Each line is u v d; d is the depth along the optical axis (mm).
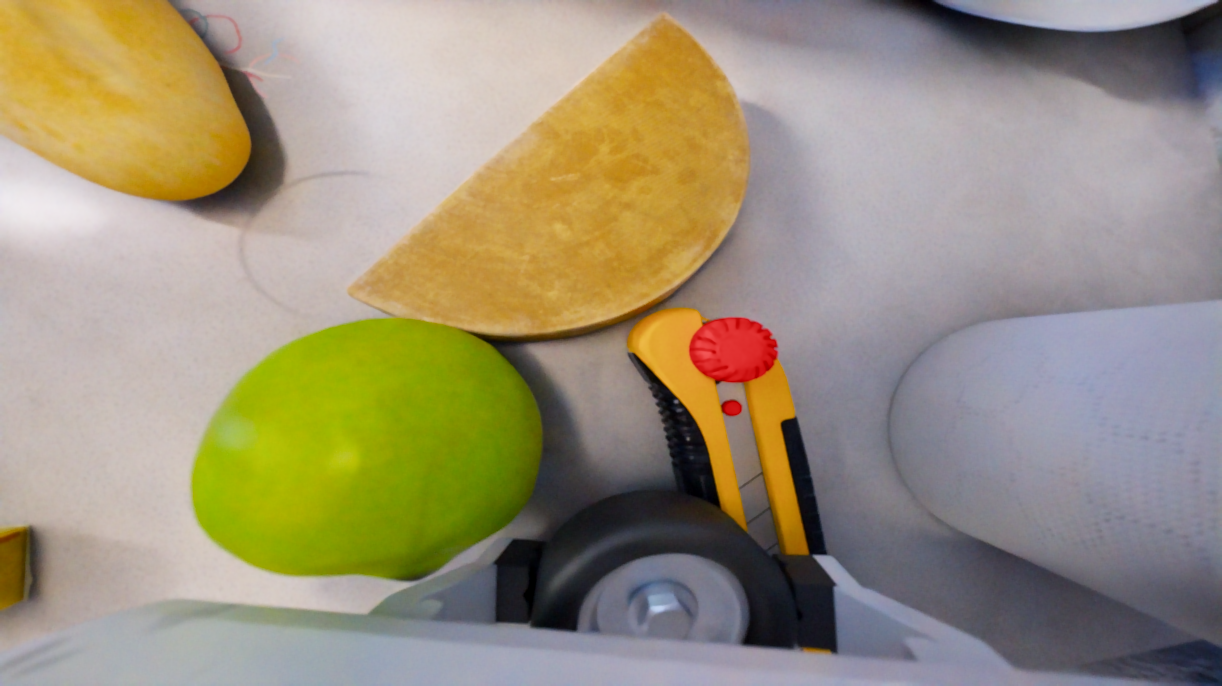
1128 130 156
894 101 147
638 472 127
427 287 99
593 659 55
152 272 117
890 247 142
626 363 129
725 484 111
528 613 93
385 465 58
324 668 54
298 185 123
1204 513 69
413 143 127
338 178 124
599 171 104
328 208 123
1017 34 154
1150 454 76
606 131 104
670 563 90
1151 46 161
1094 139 154
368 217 124
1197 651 186
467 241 100
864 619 79
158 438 114
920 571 134
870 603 78
